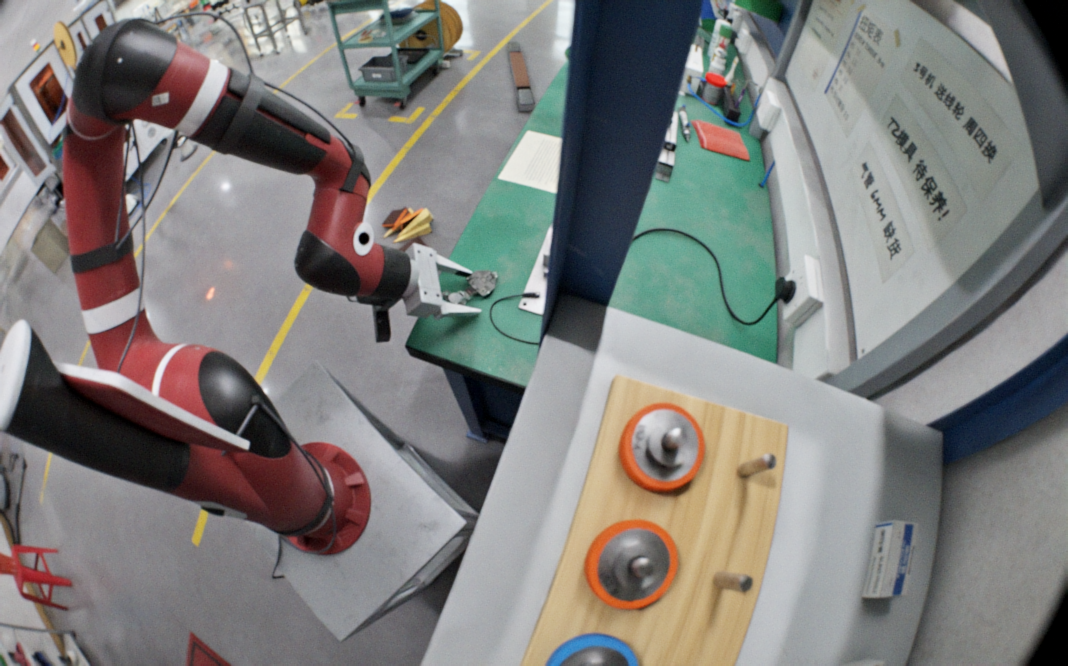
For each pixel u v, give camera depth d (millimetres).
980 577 98
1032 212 84
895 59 292
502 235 843
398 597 849
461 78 2574
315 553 570
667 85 132
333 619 540
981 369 189
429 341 739
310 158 438
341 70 2790
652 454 207
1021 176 96
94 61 131
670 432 204
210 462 319
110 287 306
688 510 211
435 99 2442
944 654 88
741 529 202
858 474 219
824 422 240
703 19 1651
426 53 2441
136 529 1196
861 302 434
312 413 710
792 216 661
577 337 274
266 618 1116
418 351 735
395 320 1691
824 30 523
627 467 214
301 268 506
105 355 315
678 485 205
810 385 254
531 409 253
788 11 710
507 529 221
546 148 972
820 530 205
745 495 212
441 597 1214
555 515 224
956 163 209
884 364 332
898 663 128
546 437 245
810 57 621
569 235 237
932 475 206
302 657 1057
